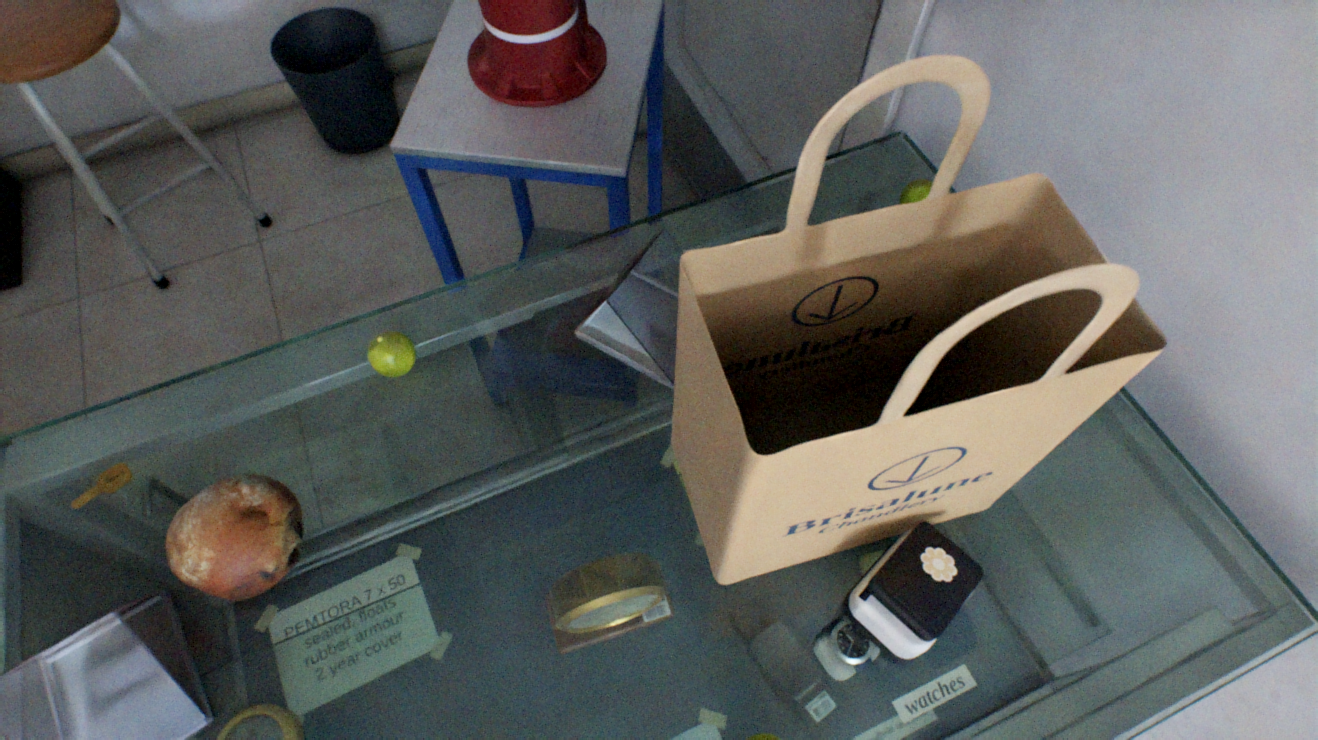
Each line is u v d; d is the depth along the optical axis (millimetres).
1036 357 548
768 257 492
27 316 1908
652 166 1574
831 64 1261
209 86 2159
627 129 1084
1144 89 639
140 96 2103
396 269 1977
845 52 1212
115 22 1555
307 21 2062
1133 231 698
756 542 542
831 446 414
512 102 1105
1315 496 625
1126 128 668
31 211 2087
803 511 508
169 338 1873
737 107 1662
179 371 1825
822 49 1270
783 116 1480
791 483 450
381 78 2062
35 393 1796
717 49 1653
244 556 593
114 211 1762
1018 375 574
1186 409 713
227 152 2197
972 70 398
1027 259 532
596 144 1069
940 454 484
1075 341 382
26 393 1797
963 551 585
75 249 2019
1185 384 704
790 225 469
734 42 1565
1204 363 678
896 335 642
